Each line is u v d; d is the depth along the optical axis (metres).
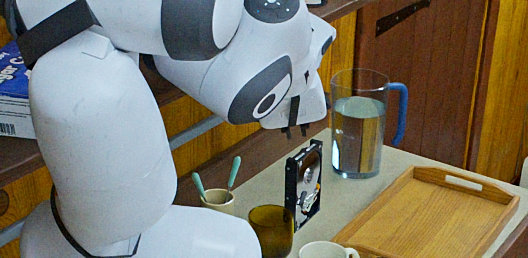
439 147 2.906
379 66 2.328
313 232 1.741
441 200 1.875
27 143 1.079
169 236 0.985
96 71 0.776
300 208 1.723
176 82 1.188
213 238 0.992
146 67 1.297
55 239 0.957
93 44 0.782
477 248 1.691
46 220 0.972
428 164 2.021
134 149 0.821
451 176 1.985
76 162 0.808
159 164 0.866
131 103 0.794
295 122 1.409
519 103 3.542
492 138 3.370
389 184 1.927
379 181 1.934
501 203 1.888
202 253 0.985
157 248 0.981
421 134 2.732
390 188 1.846
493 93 3.217
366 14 2.132
